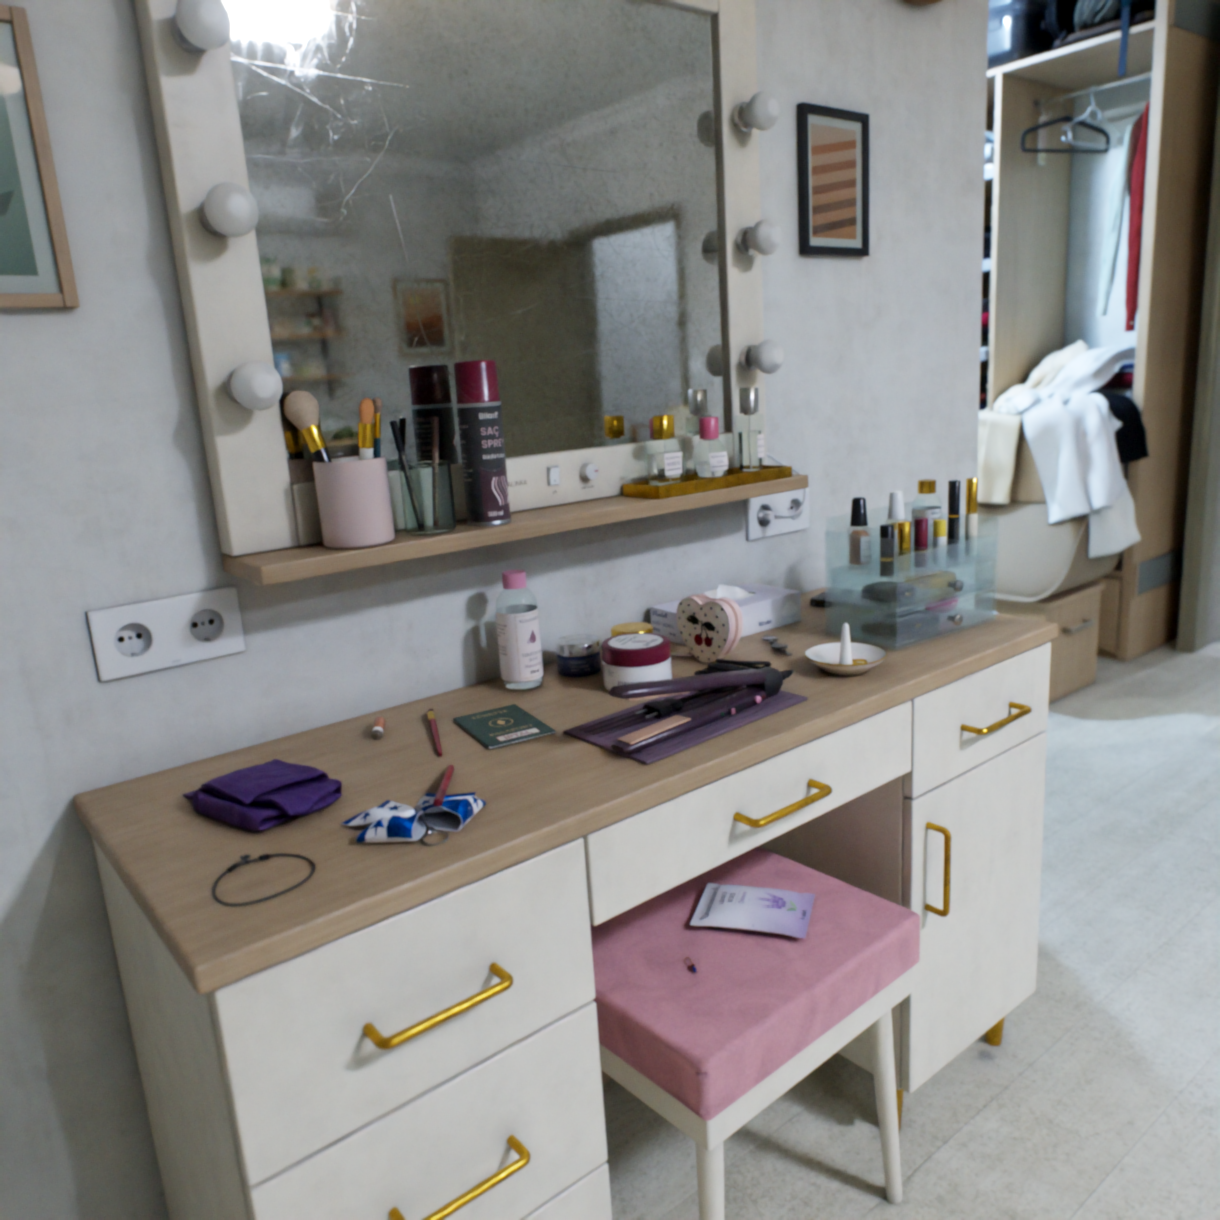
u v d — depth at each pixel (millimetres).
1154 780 2691
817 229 1705
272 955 777
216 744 1185
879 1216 1379
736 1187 1443
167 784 1101
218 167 1052
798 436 1762
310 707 1253
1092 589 3350
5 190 968
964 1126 1530
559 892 962
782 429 1733
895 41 1773
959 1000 1501
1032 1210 1373
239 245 1077
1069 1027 1737
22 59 955
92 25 999
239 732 1200
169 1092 1019
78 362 1035
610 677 1314
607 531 1517
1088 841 2383
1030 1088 1600
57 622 1058
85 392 1043
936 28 1840
